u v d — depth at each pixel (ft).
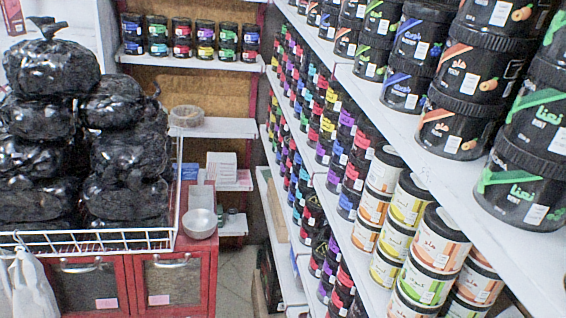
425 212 1.830
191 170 6.519
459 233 1.734
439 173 1.669
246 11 5.867
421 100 2.144
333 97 3.157
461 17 1.588
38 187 3.169
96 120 3.277
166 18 5.247
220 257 8.108
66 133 3.110
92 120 3.269
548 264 1.259
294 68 4.313
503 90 1.619
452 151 1.763
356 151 2.616
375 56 2.504
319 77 3.439
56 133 3.071
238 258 8.148
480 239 1.400
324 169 3.446
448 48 1.665
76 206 3.561
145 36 5.804
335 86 3.103
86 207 3.312
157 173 3.393
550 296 1.141
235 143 7.056
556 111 1.206
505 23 1.475
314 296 3.470
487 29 1.509
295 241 4.038
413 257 1.918
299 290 4.508
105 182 3.043
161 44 5.336
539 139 1.261
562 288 1.175
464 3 1.573
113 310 4.053
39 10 5.379
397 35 2.106
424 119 1.829
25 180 2.978
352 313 2.641
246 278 7.725
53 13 5.427
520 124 1.310
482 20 1.509
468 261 1.965
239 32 6.014
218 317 6.906
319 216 3.770
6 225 3.229
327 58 3.046
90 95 3.269
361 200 2.512
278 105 5.165
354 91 2.521
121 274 3.786
